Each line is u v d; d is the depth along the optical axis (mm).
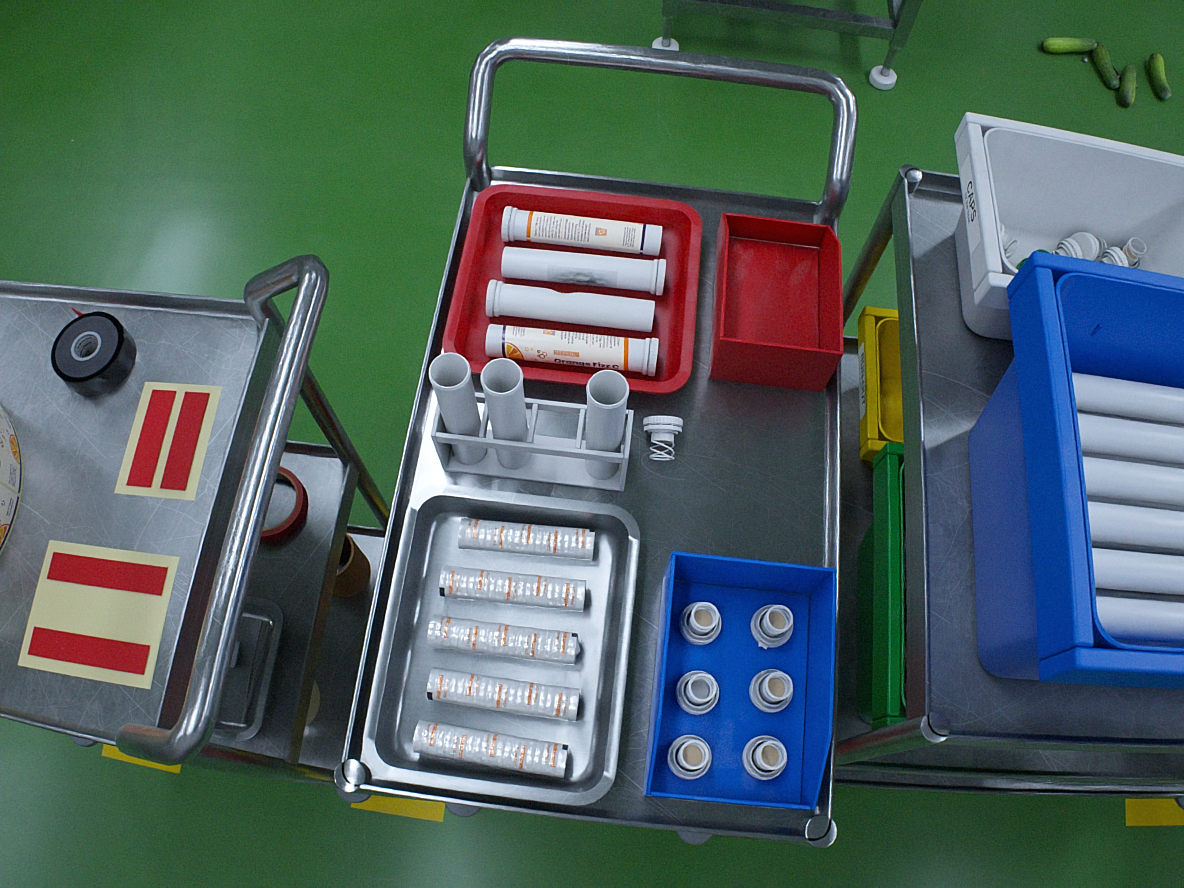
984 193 734
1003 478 672
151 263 1855
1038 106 2138
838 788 1450
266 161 1979
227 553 591
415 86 2085
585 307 787
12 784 1390
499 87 2088
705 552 729
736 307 823
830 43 2195
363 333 1791
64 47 2158
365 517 1629
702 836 1270
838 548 712
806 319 821
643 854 1400
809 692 669
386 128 2025
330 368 1756
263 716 961
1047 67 2207
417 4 2215
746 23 2214
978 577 711
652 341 771
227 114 2042
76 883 1328
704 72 803
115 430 758
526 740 641
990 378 806
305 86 2082
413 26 2178
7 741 1421
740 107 2082
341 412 1716
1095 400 646
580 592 684
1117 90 2189
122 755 1427
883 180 2002
